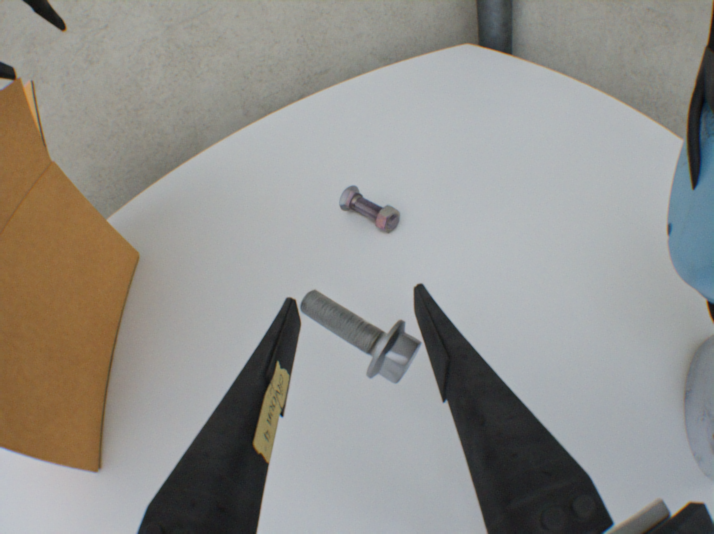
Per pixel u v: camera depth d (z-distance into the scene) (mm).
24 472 174
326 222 295
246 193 359
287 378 96
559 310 192
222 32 432
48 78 291
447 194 284
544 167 280
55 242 207
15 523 122
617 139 286
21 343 146
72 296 220
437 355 89
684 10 168
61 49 274
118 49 346
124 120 443
